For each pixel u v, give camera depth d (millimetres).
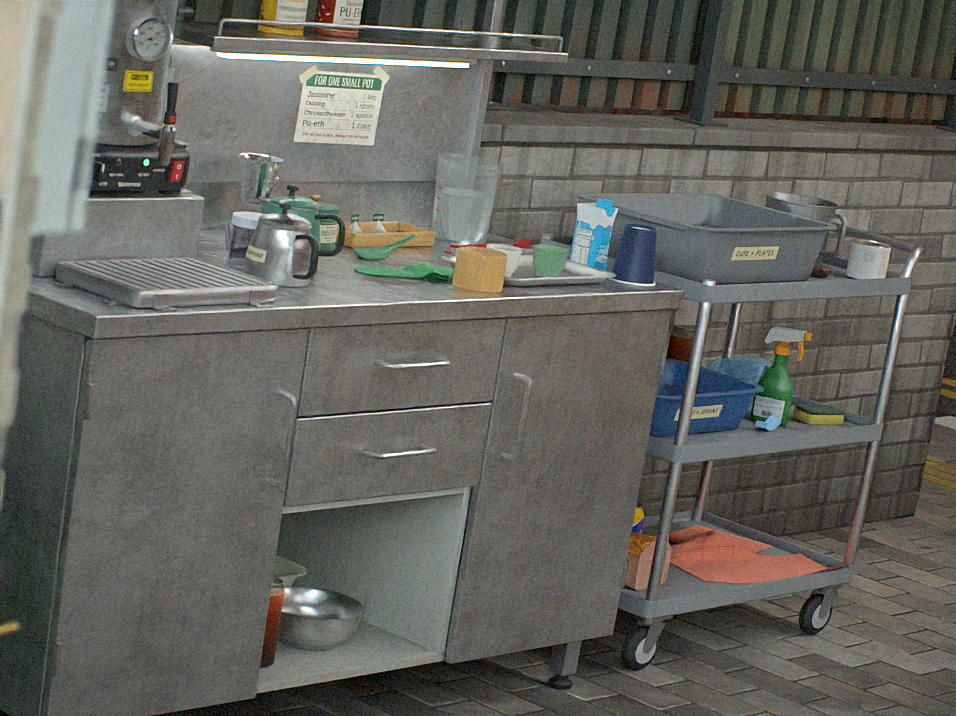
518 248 4998
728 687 5480
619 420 5131
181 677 4495
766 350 6493
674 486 5378
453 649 4972
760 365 5942
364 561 5106
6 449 4336
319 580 5196
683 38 6126
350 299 4564
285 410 4499
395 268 4924
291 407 4455
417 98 5332
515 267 4974
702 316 5298
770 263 5520
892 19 6674
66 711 4331
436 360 4714
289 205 4605
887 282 5707
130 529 4325
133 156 4451
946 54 6881
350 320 4529
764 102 6398
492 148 5620
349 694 5120
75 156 1872
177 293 4281
